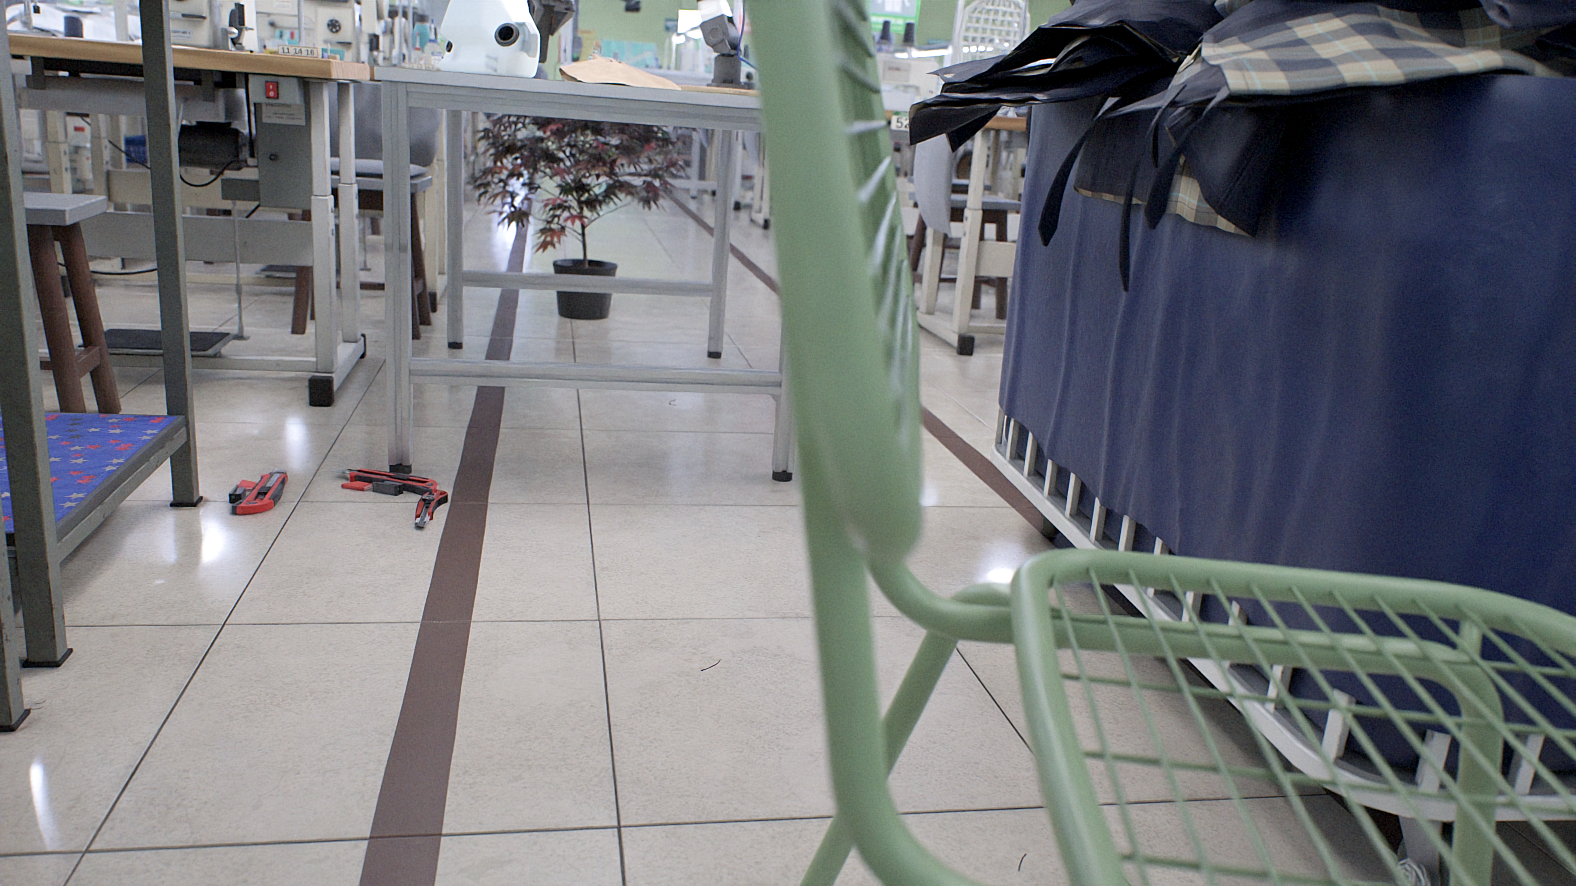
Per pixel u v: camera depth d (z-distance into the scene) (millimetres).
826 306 349
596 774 1295
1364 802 1097
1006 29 4874
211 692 1403
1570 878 1243
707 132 9502
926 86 6176
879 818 497
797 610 1761
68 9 5242
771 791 1289
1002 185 8691
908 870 499
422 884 1096
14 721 1296
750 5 334
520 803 1232
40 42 2332
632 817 1223
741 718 1437
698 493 2253
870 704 489
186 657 1481
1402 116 1027
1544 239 941
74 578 1680
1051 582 829
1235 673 1283
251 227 2914
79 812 1162
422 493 2117
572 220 3733
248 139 2721
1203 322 1367
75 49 2347
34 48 2333
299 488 2113
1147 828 1274
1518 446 980
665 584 1818
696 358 3439
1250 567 850
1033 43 1583
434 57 3862
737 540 2025
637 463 2409
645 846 1177
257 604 1643
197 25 2566
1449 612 839
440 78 2033
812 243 345
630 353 3438
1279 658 798
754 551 1981
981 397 3226
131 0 8664
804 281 350
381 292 4107
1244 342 1274
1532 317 952
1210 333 1349
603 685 1492
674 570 1875
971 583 1916
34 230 2158
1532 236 945
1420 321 1007
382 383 2883
